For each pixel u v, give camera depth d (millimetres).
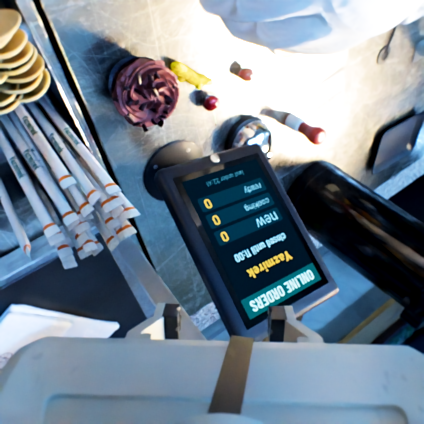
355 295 2706
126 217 295
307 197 760
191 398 155
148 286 428
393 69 766
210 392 157
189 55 483
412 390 158
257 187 473
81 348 182
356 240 686
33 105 381
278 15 264
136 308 646
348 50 654
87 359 175
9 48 246
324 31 276
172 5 434
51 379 163
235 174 468
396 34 706
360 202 704
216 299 408
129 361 174
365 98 767
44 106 378
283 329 222
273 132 663
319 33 278
